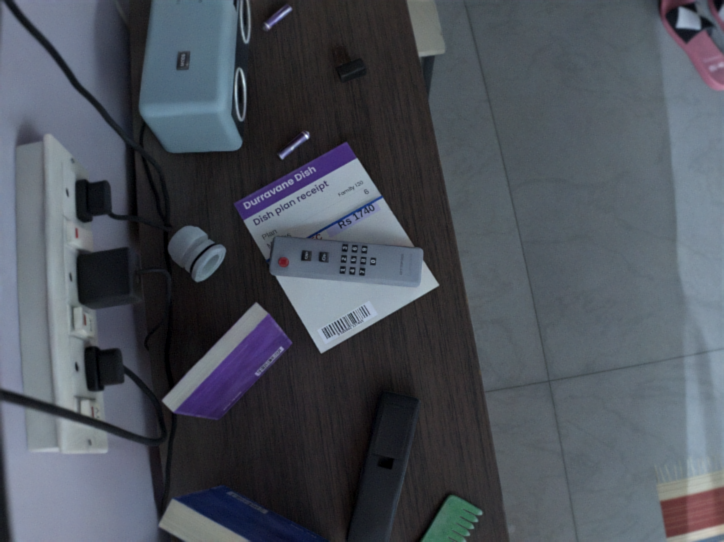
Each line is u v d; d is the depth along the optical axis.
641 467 1.334
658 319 1.399
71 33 0.683
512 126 1.495
